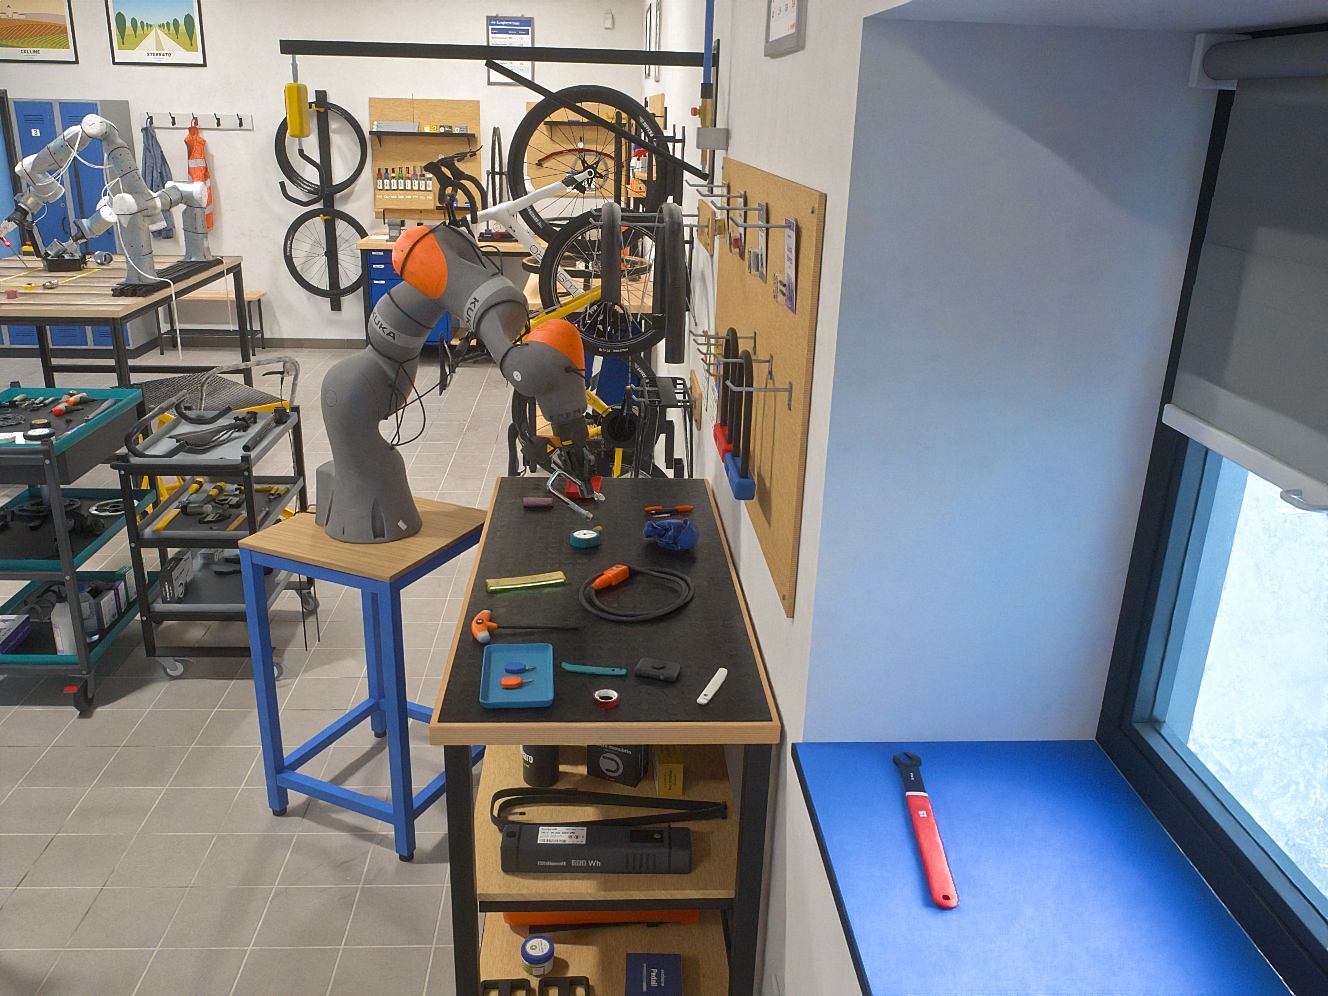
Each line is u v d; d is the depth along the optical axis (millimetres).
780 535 1735
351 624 3970
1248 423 1212
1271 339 1171
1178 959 1199
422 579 4365
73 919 2500
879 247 1356
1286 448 1144
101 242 7550
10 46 7520
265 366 7766
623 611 2091
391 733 2606
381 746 3223
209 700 3437
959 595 1531
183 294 5636
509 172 4381
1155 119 1320
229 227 8034
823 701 1578
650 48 6411
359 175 7913
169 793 2970
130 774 3047
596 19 7683
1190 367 1332
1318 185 1099
